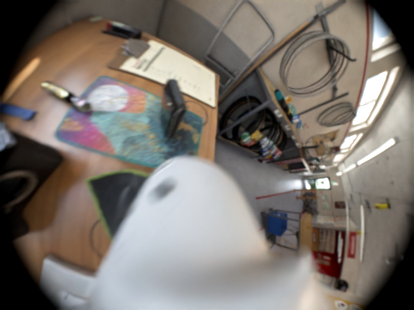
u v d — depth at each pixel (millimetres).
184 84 231
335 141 1745
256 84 978
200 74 285
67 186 67
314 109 1092
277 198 2410
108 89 120
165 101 104
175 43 619
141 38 176
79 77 86
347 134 1347
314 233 3561
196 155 202
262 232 1655
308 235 918
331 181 4462
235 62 776
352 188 2414
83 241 60
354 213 2209
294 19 312
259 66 750
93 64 102
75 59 75
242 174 1660
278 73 790
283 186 2932
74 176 76
